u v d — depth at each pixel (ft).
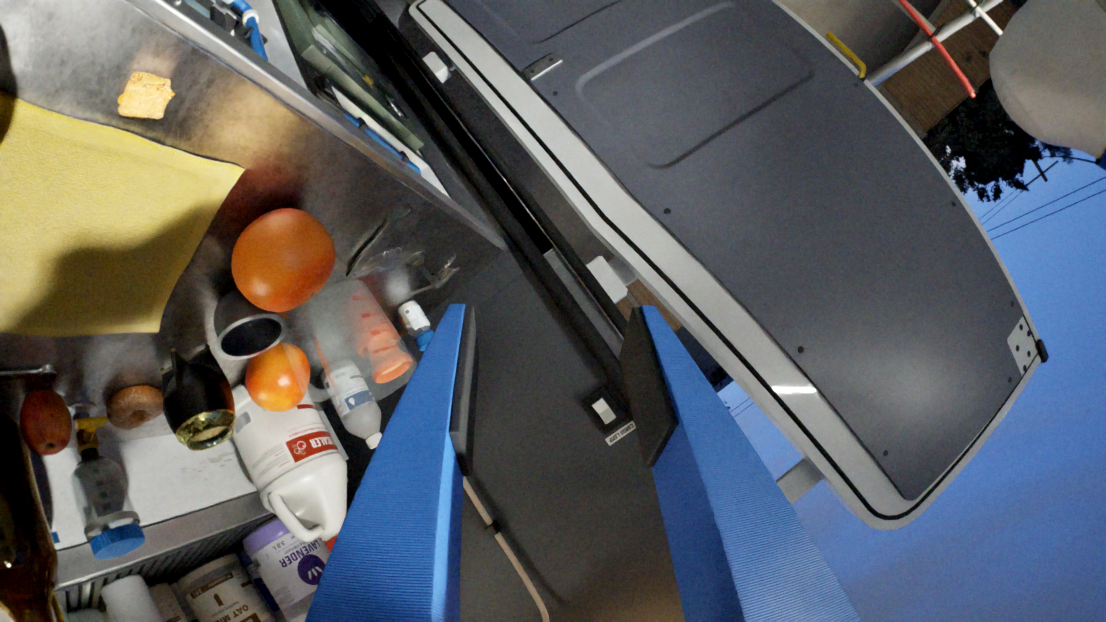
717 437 0.207
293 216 0.909
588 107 2.571
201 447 1.052
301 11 1.456
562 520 2.171
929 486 2.049
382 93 2.171
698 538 0.185
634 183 2.476
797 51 2.460
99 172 0.432
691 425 0.211
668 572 1.980
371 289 1.732
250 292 0.867
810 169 2.355
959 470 2.056
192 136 0.598
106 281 0.619
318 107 0.813
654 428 0.240
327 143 0.923
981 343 2.085
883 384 2.169
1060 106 0.391
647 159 2.517
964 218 2.178
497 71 2.733
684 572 0.198
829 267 2.283
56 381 0.595
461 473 0.233
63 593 0.455
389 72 2.788
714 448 0.201
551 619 2.082
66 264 0.468
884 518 2.096
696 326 2.387
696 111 2.515
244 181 0.814
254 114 0.687
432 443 0.185
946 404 2.090
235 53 0.530
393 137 2.028
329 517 1.554
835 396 2.205
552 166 2.592
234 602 1.516
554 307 2.383
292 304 0.970
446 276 2.123
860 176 2.308
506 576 2.192
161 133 0.524
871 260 2.252
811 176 2.350
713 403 0.225
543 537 2.180
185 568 1.384
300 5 1.515
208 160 0.672
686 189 2.435
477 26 2.771
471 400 0.251
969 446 2.058
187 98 0.519
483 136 2.538
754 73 2.498
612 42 2.610
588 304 2.335
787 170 2.372
